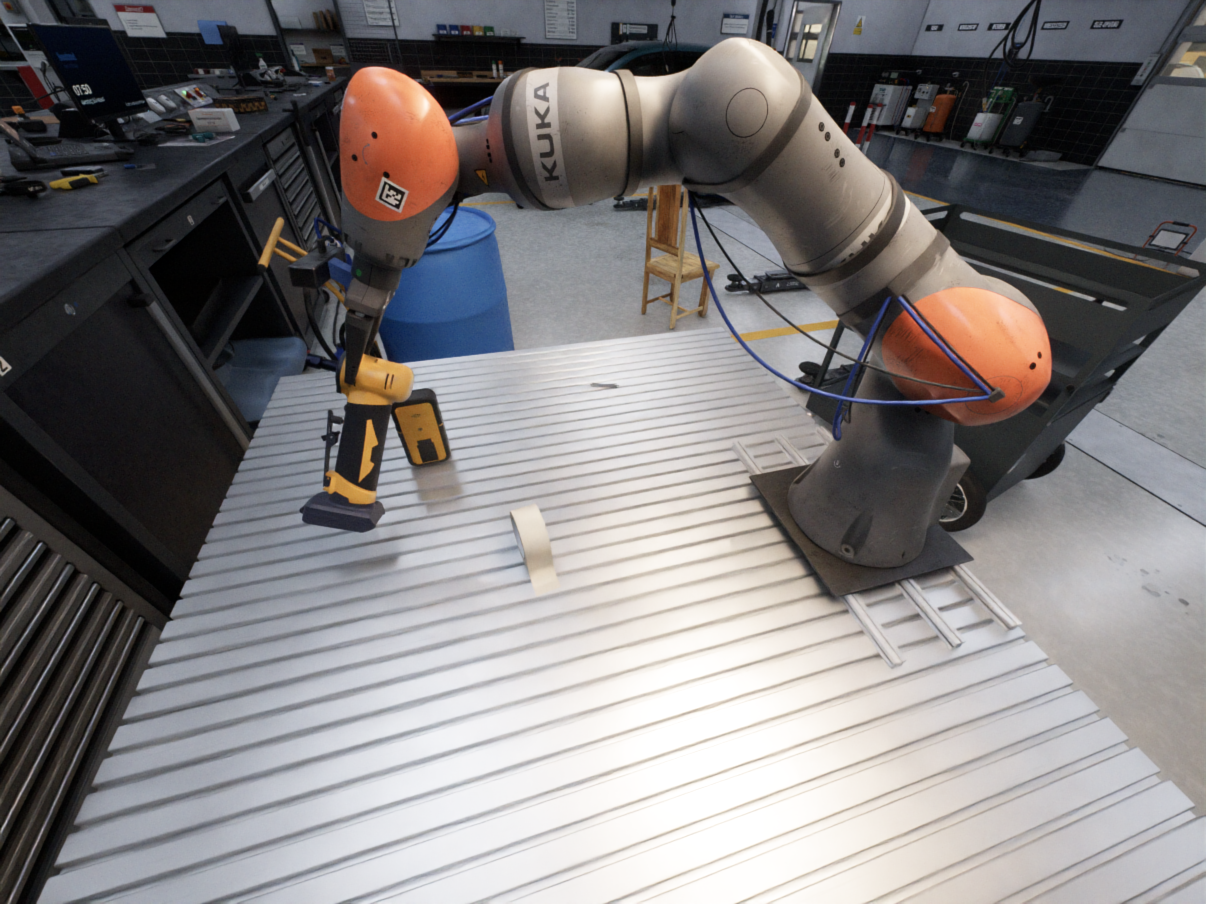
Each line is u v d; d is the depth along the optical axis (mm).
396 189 527
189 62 7238
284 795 544
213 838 514
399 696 629
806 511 819
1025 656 692
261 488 911
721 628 714
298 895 481
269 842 515
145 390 1260
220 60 7326
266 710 613
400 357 1738
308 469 954
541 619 723
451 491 917
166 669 648
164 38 7005
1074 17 7883
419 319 1604
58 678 881
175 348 1369
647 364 1301
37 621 856
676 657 682
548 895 486
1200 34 6623
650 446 1034
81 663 928
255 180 2329
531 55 8481
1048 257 1651
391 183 522
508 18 8068
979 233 1804
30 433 906
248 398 1914
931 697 644
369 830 522
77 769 890
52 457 941
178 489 1312
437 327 1631
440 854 508
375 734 594
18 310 919
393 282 625
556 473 962
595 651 682
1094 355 1268
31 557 869
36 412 940
